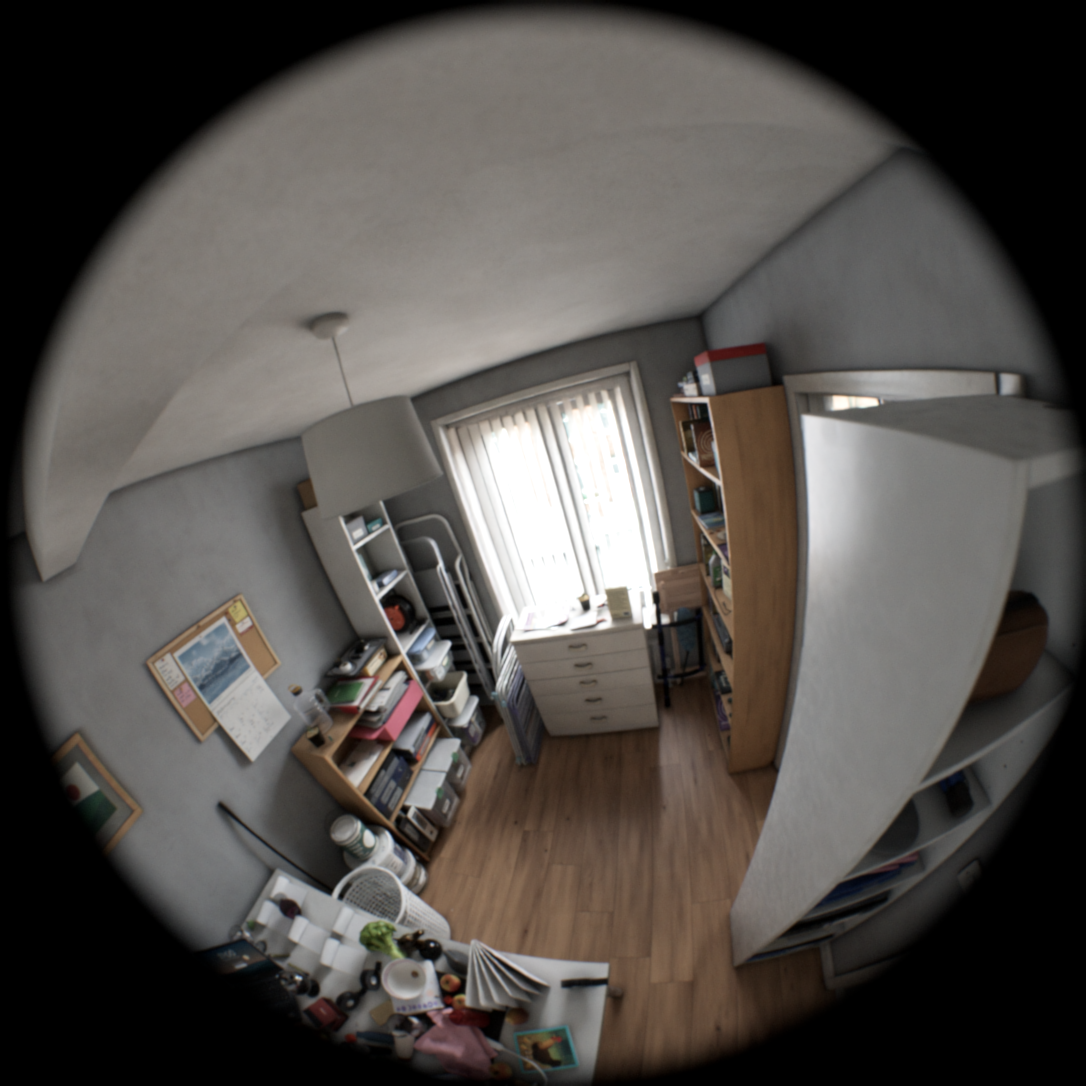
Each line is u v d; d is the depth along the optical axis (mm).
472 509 2449
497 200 417
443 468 2272
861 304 511
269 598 1482
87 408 151
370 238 409
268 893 826
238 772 1041
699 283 1080
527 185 392
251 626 1337
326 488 641
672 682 2601
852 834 258
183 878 551
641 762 2025
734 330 1302
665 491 2107
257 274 174
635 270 877
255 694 1252
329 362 900
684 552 2230
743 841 1324
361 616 1952
